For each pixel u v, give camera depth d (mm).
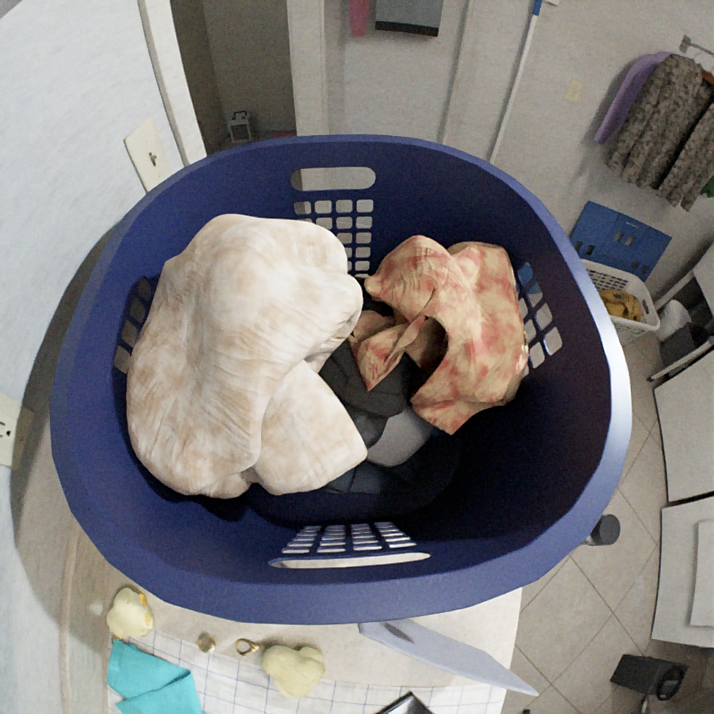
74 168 238
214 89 2199
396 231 440
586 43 682
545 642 952
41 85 139
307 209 1688
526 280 1659
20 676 119
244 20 1644
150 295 301
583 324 235
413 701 281
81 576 281
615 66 711
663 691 500
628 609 966
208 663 301
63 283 272
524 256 311
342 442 253
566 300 254
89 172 262
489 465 342
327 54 1000
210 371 205
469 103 1114
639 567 1061
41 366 256
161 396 233
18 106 127
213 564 162
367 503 414
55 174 215
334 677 306
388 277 307
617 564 1085
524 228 303
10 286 199
